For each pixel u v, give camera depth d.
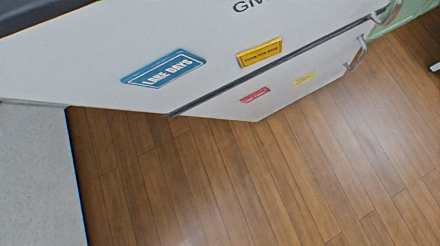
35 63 0.141
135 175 0.843
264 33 0.259
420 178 0.851
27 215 0.655
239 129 0.904
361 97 0.956
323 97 0.954
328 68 0.640
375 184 0.842
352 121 0.921
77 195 0.802
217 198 0.820
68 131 0.894
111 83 0.198
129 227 0.786
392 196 0.829
